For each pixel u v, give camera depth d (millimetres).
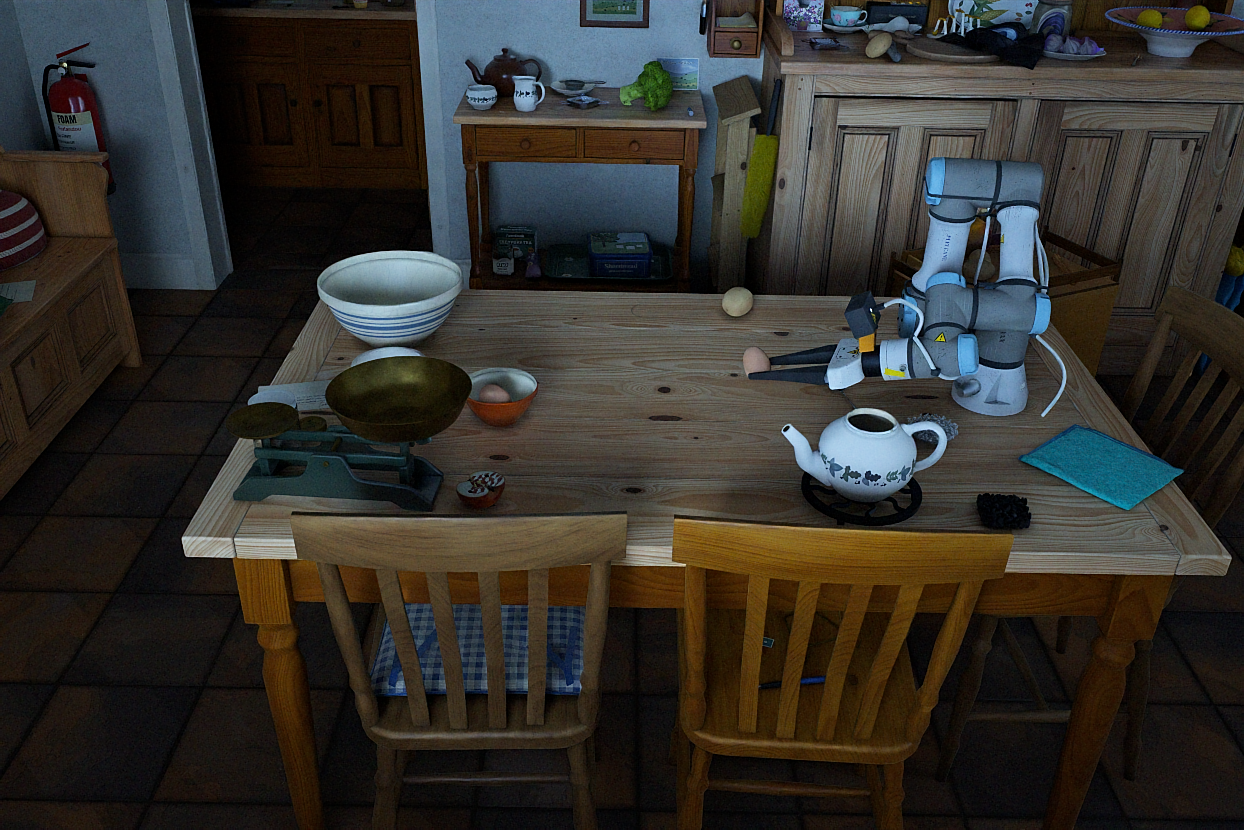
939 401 1980
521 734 1699
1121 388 3657
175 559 2785
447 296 2045
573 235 4105
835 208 3471
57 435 3288
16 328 2876
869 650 1872
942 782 2209
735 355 2123
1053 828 1956
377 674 1768
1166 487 1751
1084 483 1740
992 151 3364
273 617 1708
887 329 2234
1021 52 3233
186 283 4203
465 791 2169
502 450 1812
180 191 4032
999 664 2507
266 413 1670
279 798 2147
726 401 1966
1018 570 1612
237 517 1638
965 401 1954
